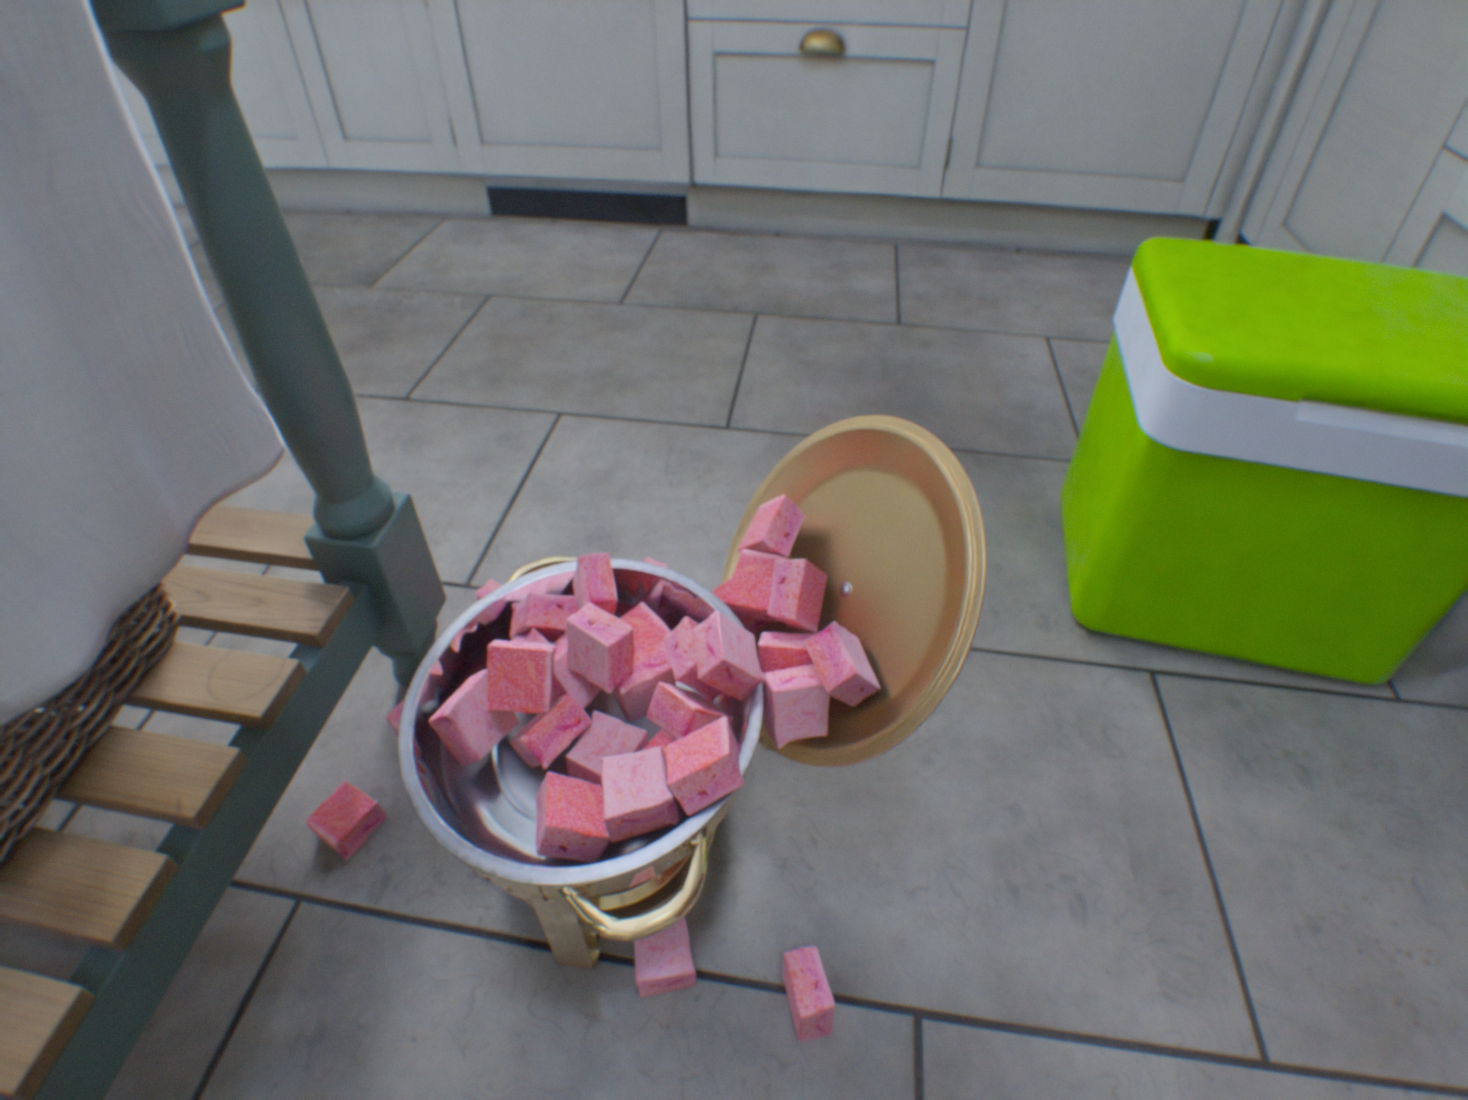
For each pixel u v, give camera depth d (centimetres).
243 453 41.4
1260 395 68.8
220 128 49.9
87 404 31.2
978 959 67.5
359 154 185.3
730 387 136.0
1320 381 66.7
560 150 176.4
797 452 74.9
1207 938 68.4
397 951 68.0
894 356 143.8
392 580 74.6
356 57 171.3
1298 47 138.0
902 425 66.5
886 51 154.0
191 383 37.7
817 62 158.0
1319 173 132.9
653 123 170.1
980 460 120.4
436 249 181.8
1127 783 79.8
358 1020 63.9
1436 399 64.7
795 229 186.3
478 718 61.8
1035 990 65.6
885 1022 63.9
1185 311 74.5
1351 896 70.9
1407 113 111.5
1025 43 149.7
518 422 128.4
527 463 120.2
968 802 78.5
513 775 63.3
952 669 56.9
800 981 61.6
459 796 61.7
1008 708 86.7
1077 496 100.7
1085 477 98.0
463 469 119.2
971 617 56.9
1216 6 140.3
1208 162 156.9
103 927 48.9
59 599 31.2
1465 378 65.5
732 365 141.5
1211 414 71.2
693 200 185.7
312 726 67.8
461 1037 63.1
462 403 133.1
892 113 162.0
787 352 144.9
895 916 70.3
